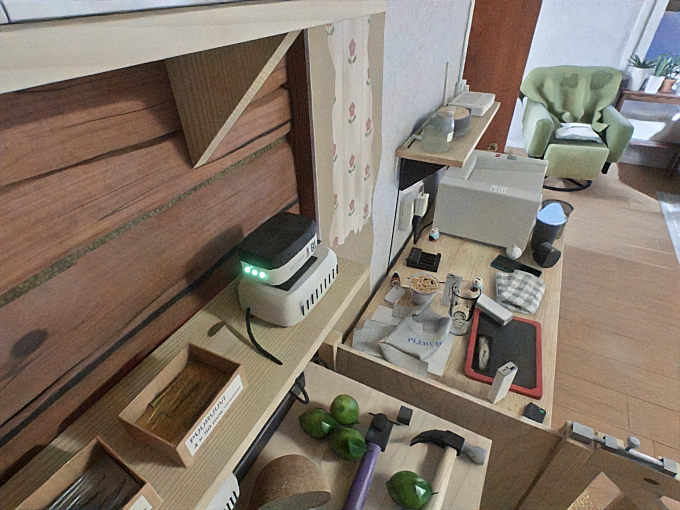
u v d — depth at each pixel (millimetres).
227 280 599
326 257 560
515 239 1308
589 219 2879
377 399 776
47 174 335
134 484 346
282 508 589
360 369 899
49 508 329
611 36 3257
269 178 624
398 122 997
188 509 343
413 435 714
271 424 700
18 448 373
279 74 574
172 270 489
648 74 3280
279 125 608
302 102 607
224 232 560
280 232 500
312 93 592
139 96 386
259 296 504
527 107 3505
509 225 1291
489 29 1530
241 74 359
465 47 1469
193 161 461
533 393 877
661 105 3351
